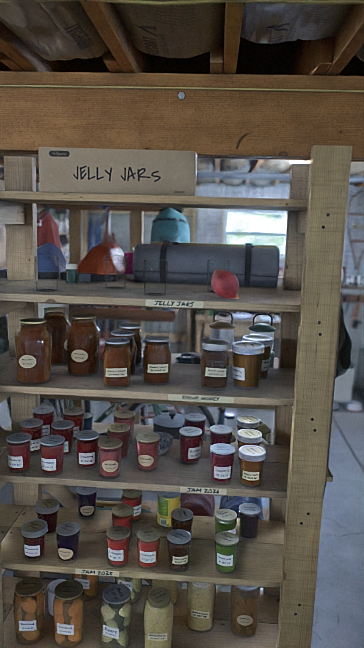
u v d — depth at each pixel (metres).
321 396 1.360
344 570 2.946
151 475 1.527
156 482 1.487
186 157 1.339
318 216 1.283
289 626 1.482
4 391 1.456
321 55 1.503
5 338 6.384
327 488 3.870
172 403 1.942
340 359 2.153
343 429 5.001
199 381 1.545
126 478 1.505
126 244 6.092
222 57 1.521
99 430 2.371
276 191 5.989
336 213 1.279
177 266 1.912
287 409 1.747
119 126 1.669
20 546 1.630
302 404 1.367
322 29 1.406
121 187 1.353
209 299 1.410
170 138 1.666
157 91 1.644
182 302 1.380
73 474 1.519
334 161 1.258
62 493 1.886
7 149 1.705
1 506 1.854
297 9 1.298
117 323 6.121
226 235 6.165
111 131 1.674
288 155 1.652
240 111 1.638
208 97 1.637
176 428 2.165
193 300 1.382
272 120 1.637
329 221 1.283
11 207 1.580
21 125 1.688
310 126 1.633
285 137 1.643
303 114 1.628
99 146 1.684
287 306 1.365
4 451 1.657
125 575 1.531
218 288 1.408
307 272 1.308
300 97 1.620
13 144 1.700
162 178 1.346
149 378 1.491
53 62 1.817
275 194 5.995
